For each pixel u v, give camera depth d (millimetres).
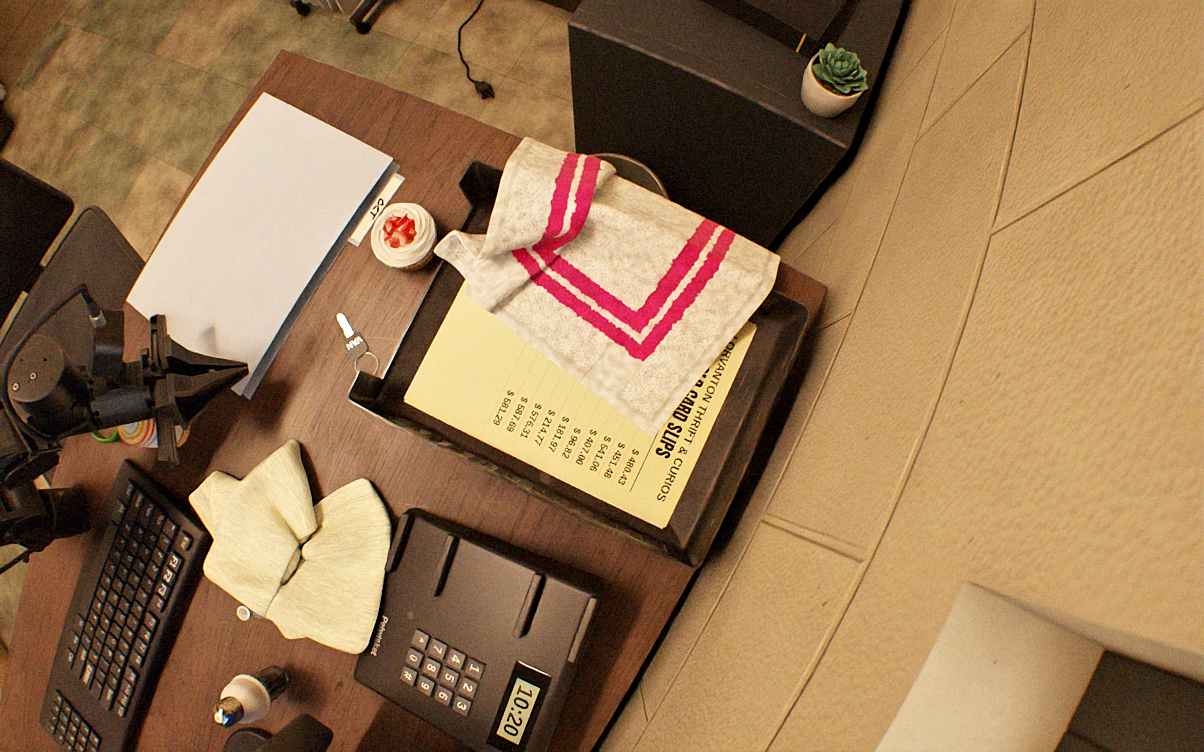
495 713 467
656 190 1079
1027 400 204
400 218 543
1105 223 187
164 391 449
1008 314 245
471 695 473
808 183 878
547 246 560
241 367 508
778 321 565
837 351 493
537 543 547
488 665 479
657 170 1095
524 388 561
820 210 888
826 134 748
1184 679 136
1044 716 182
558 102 1402
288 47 1449
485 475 556
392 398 563
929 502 245
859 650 237
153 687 526
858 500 320
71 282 878
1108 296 173
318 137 593
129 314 584
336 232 577
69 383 379
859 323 468
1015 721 183
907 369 337
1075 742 170
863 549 285
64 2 1540
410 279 582
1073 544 146
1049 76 273
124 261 889
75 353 868
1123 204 178
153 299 572
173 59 1462
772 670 307
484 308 563
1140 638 109
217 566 501
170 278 575
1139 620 106
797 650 293
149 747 515
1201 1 137
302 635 512
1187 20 147
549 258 565
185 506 554
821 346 549
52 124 1451
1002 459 205
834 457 388
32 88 1482
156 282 574
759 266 536
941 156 427
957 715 185
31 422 370
